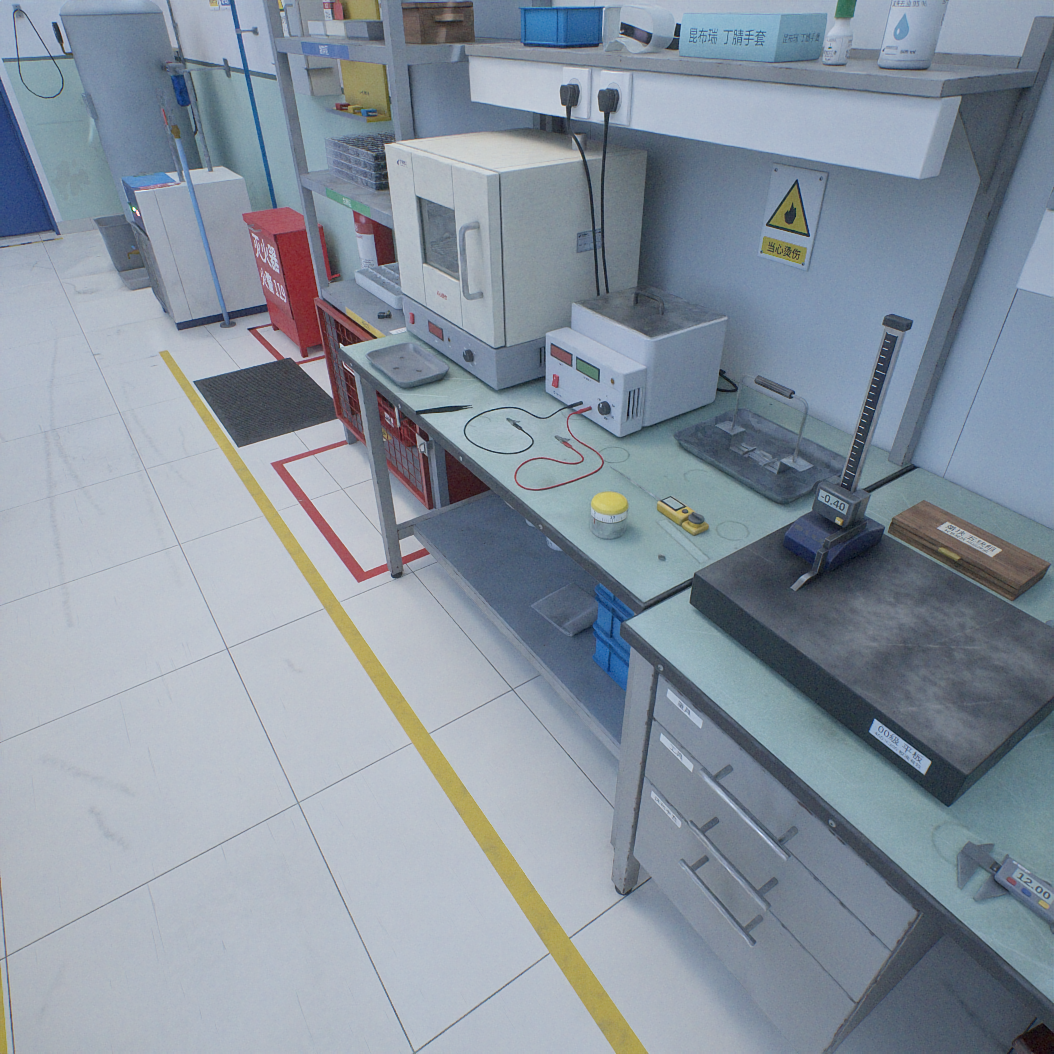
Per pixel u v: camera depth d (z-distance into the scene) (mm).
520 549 2096
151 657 2037
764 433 1449
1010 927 682
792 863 929
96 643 2084
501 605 1904
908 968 1135
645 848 1291
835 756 839
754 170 1436
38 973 1371
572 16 1445
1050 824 766
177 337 3988
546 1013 1309
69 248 5496
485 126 2153
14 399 3387
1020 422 1182
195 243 3884
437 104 2333
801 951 983
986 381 1205
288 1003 1327
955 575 987
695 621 1023
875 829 765
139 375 3586
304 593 2249
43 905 1476
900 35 953
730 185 1497
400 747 1782
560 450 1413
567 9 1431
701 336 1413
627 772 1244
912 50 956
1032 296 1103
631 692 1235
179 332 4048
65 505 2661
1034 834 757
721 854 999
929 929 963
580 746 1778
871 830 764
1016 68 986
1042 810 779
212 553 2418
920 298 1249
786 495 1270
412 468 2613
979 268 1153
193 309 4043
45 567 2369
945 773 756
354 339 2793
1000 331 1160
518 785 1692
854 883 839
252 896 1488
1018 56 980
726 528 1200
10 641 2094
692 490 1293
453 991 1340
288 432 3087
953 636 894
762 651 936
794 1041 1085
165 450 2979
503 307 1500
